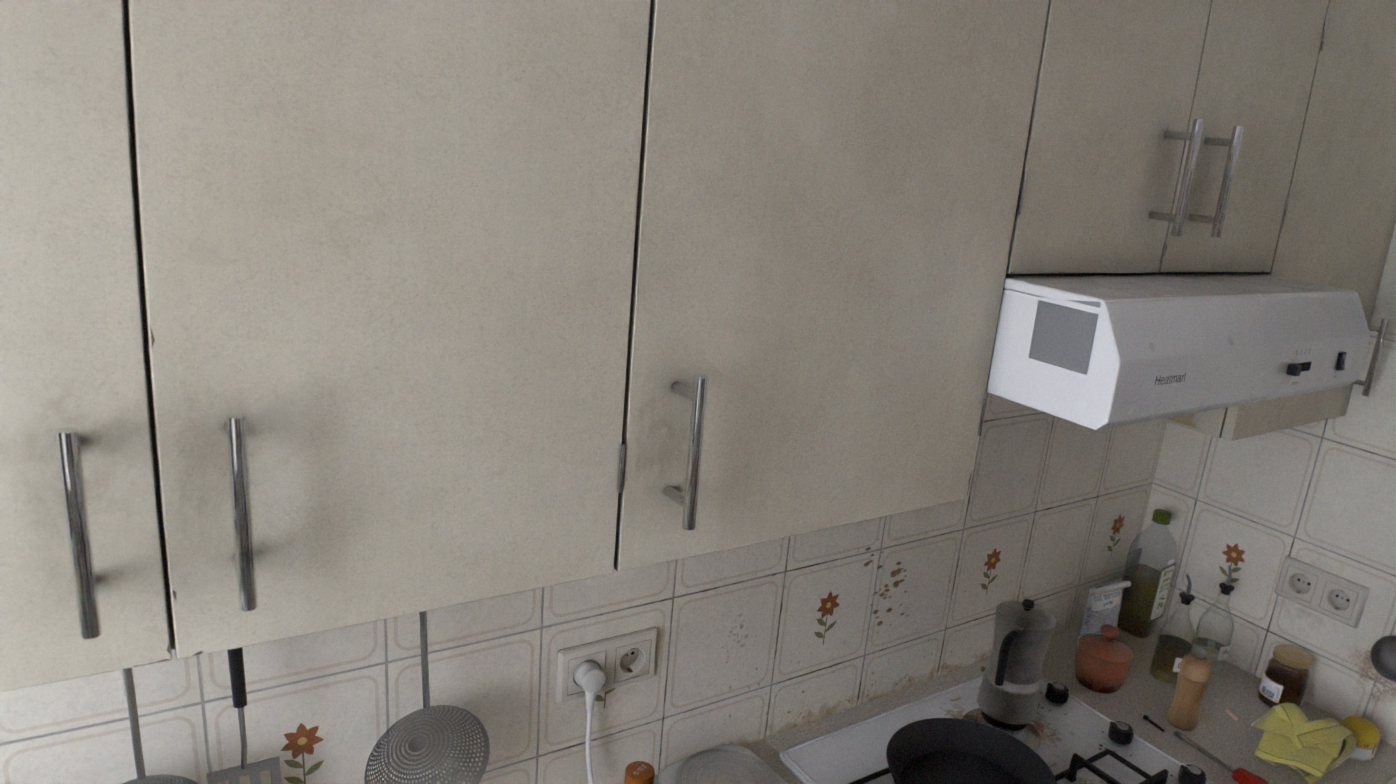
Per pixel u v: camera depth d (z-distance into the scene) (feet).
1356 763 4.958
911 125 2.817
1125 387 2.960
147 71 1.730
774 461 2.887
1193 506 6.110
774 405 2.824
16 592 1.844
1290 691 5.388
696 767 4.448
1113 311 2.945
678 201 2.448
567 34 2.162
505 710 3.912
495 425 2.338
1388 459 5.088
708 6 2.339
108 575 1.934
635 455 2.596
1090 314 2.980
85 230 1.746
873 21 2.632
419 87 2.014
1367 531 5.206
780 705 4.858
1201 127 3.417
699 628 4.390
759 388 2.773
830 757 4.693
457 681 3.744
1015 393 3.259
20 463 1.789
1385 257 4.996
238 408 1.991
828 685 5.028
